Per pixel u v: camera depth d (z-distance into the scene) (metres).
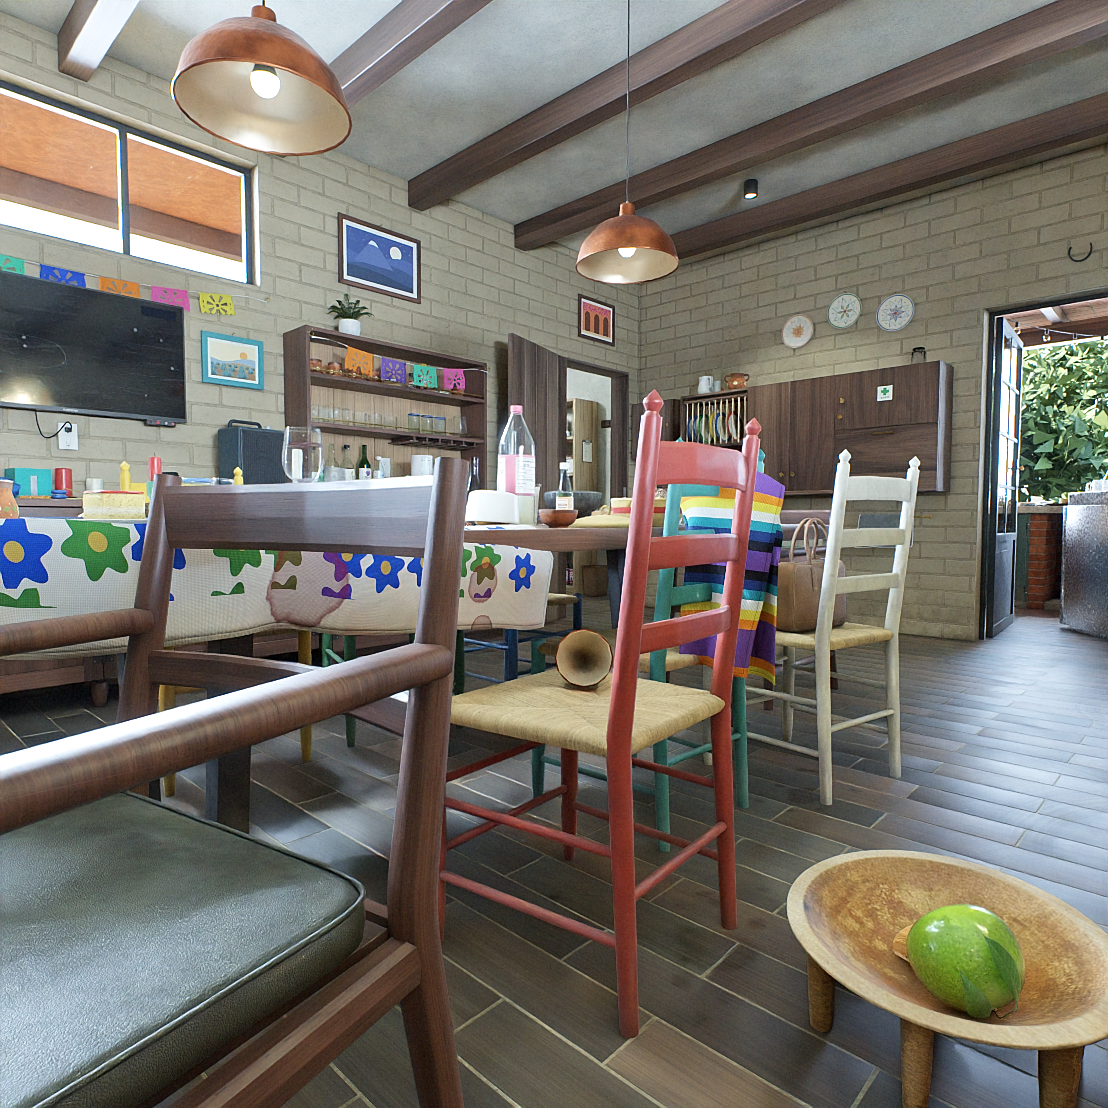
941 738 2.525
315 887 0.620
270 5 2.912
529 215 4.924
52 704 2.973
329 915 0.585
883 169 4.213
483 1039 1.063
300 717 0.504
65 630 0.828
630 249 2.536
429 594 0.664
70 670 2.817
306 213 3.944
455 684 2.623
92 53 2.971
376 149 4.046
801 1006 1.135
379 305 4.305
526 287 5.196
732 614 1.313
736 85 3.446
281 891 0.607
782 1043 1.055
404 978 0.621
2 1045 0.429
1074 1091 0.884
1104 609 4.589
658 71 3.122
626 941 1.061
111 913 0.564
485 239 4.894
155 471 1.474
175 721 0.436
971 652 4.156
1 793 0.347
